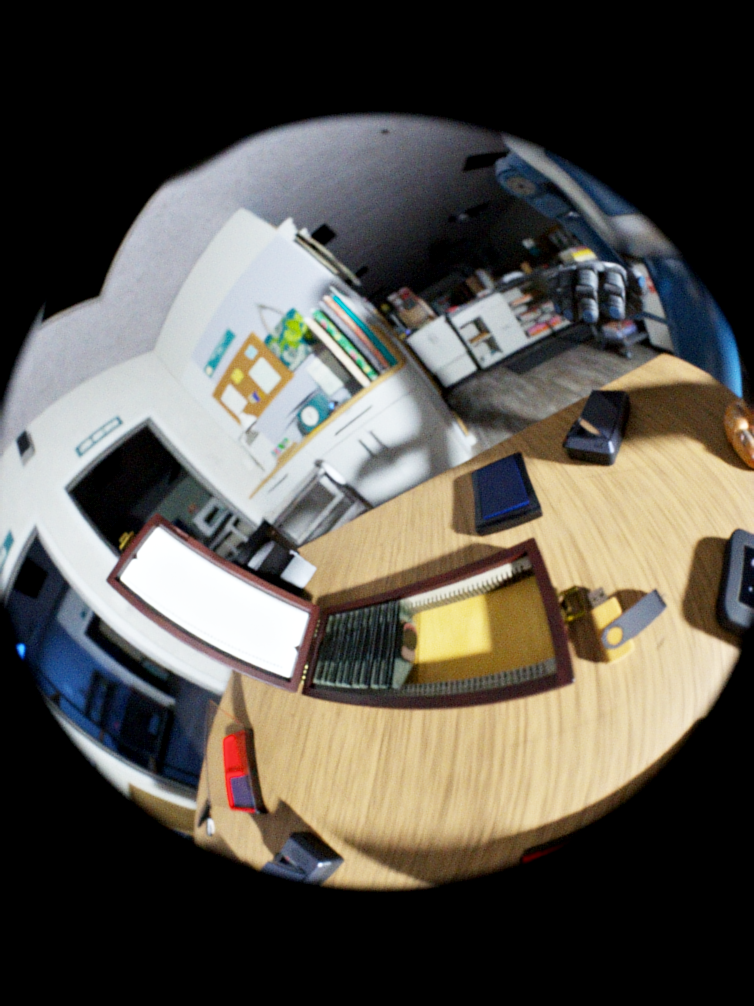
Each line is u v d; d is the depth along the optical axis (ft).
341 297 3.166
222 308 3.896
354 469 5.197
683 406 0.297
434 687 0.419
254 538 0.939
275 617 0.766
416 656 0.555
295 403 5.604
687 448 0.269
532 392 5.559
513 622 0.456
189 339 4.383
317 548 1.475
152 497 14.439
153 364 4.465
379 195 3.765
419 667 0.524
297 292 3.765
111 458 5.875
